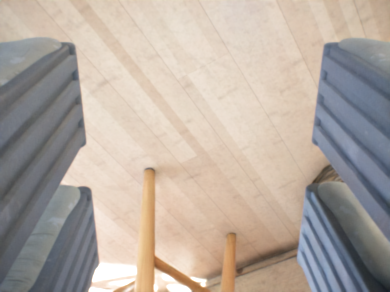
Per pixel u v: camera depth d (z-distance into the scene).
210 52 0.677
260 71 0.706
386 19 0.660
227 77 0.710
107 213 0.920
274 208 0.946
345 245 0.074
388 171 0.058
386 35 0.678
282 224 0.986
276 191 0.909
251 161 0.844
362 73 0.065
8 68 0.059
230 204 0.927
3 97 0.051
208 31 0.652
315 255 0.089
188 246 1.020
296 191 0.913
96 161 0.817
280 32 0.662
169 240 0.999
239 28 0.652
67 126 0.073
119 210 0.916
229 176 0.869
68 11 0.618
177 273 0.776
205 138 0.796
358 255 0.072
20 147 0.054
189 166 0.842
